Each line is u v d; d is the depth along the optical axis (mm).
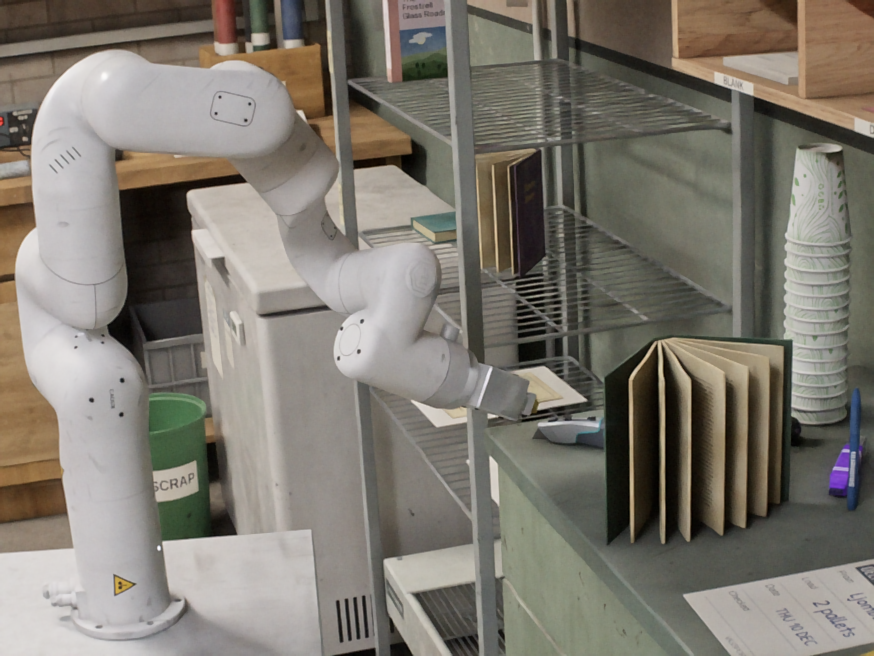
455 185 2131
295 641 1599
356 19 4503
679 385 1569
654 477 1672
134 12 4388
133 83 1412
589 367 3076
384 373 1623
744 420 1577
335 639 3204
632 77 2661
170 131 1436
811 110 1498
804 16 1484
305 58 4207
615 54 2717
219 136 1454
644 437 1611
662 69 2538
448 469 3162
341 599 3180
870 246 1996
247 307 3057
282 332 2976
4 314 3817
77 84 1504
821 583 1492
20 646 1606
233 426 3538
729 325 2442
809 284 1818
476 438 2234
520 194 2486
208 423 4171
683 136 2501
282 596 1695
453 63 2062
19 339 3847
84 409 1536
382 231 2865
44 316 1625
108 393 1537
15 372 3868
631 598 1513
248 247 3213
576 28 2874
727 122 2235
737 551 1572
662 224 2635
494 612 2329
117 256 1531
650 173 2651
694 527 1631
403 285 1616
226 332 3407
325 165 1571
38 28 4320
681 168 2528
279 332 2974
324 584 3159
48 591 1662
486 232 2557
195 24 4418
